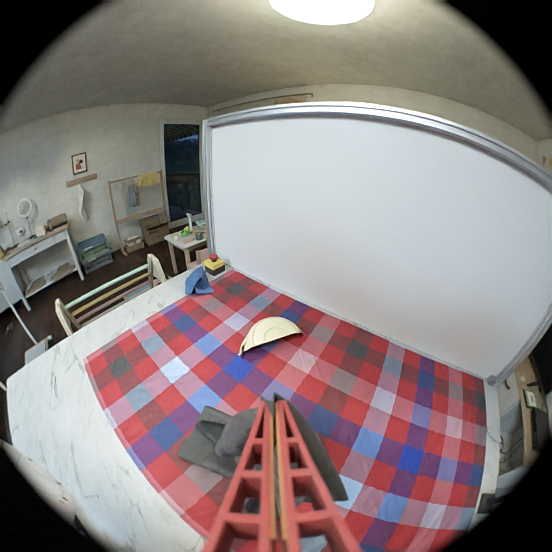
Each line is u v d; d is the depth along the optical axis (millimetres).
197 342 554
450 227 367
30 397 215
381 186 441
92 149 1788
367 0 227
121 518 105
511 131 702
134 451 254
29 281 1489
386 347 560
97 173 2032
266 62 1360
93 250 2122
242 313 678
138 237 2769
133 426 304
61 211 1744
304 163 537
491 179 247
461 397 357
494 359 353
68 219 1887
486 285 340
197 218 4066
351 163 460
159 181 2749
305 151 517
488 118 851
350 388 447
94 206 2200
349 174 477
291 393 439
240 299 741
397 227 459
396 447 293
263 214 708
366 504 192
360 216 510
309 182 556
